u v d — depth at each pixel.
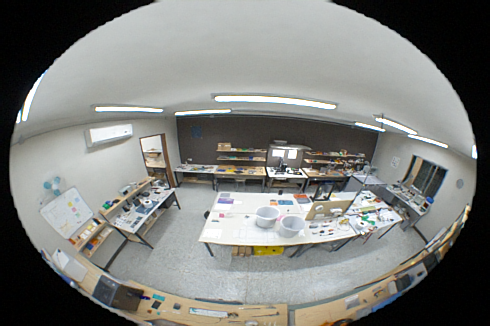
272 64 0.433
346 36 0.092
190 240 1.946
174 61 0.350
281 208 2.004
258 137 3.619
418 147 1.623
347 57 0.218
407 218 1.545
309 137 3.521
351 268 1.046
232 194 2.424
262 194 2.440
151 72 0.414
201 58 0.361
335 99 0.932
